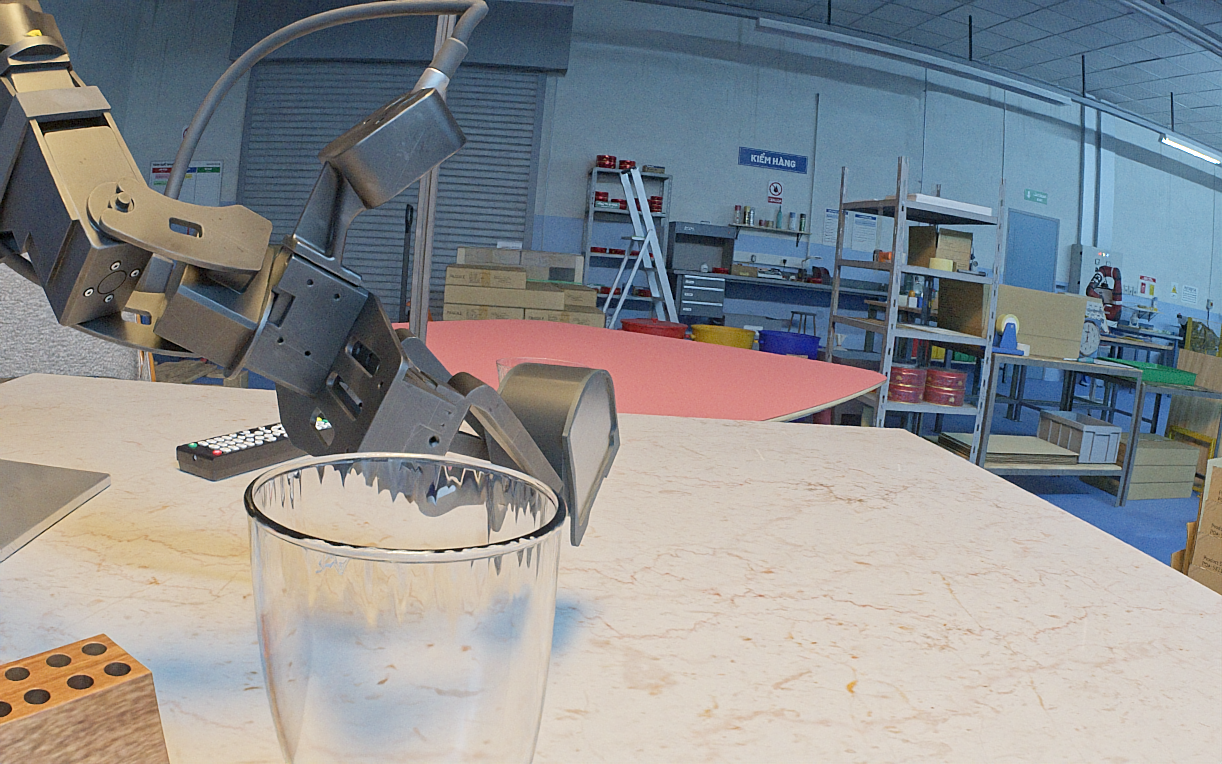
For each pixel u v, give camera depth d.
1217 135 8.804
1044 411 3.923
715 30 8.359
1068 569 0.551
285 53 7.494
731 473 0.790
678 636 0.432
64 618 0.345
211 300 0.271
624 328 5.193
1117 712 0.334
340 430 0.272
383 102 7.998
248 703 0.313
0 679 0.192
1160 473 3.780
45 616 0.341
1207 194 9.552
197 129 0.313
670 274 8.421
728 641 0.429
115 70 7.148
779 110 8.597
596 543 0.569
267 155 7.919
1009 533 0.641
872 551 0.586
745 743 0.328
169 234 0.253
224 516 0.535
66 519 0.474
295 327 0.292
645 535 0.594
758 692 0.374
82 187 0.238
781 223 8.662
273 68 7.752
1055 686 0.370
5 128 0.236
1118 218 9.380
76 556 0.421
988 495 0.764
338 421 0.276
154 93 7.669
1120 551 0.593
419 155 0.289
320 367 0.301
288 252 0.292
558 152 8.392
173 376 3.528
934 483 0.801
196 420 0.795
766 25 6.941
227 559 0.463
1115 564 0.561
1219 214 9.641
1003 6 6.723
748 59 8.458
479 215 8.325
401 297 6.283
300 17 7.445
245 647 0.362
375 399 0.259
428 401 0.263
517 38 7.787
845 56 8.577
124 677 0.216
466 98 8.100
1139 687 0.358
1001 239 3.285
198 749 0.272
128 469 0.604
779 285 8.219
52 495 0.487
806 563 0.556
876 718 0.348
